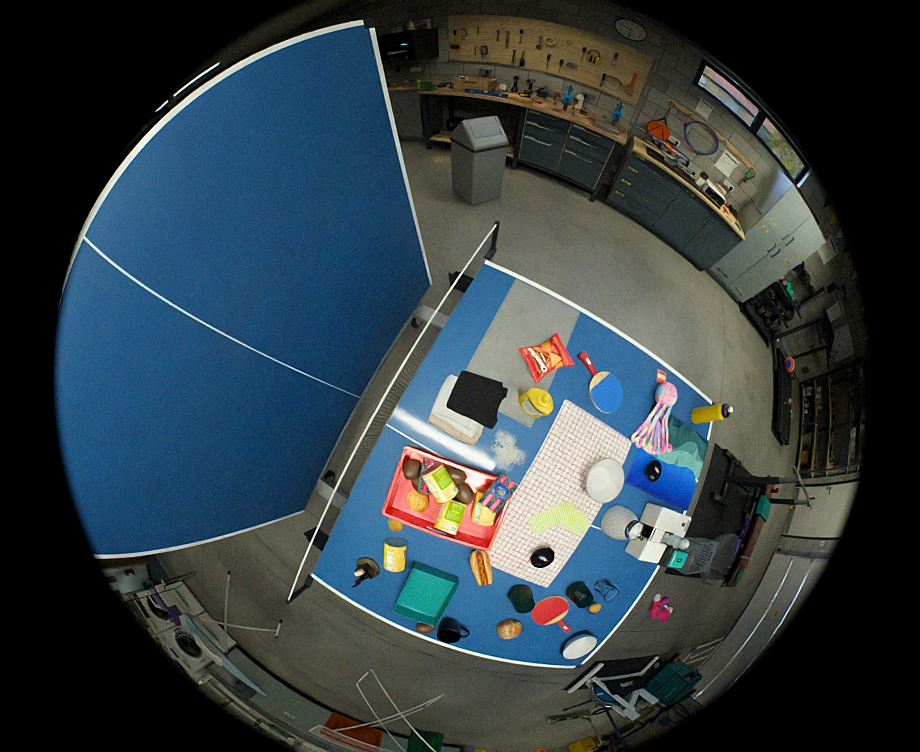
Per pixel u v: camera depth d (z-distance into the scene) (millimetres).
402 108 1832
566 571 712
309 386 827
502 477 724
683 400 855
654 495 767
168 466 296
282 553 1334
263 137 221
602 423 835
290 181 363
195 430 386
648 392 864
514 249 1896
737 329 1795
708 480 1437
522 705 893
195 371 355
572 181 1992
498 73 1319
